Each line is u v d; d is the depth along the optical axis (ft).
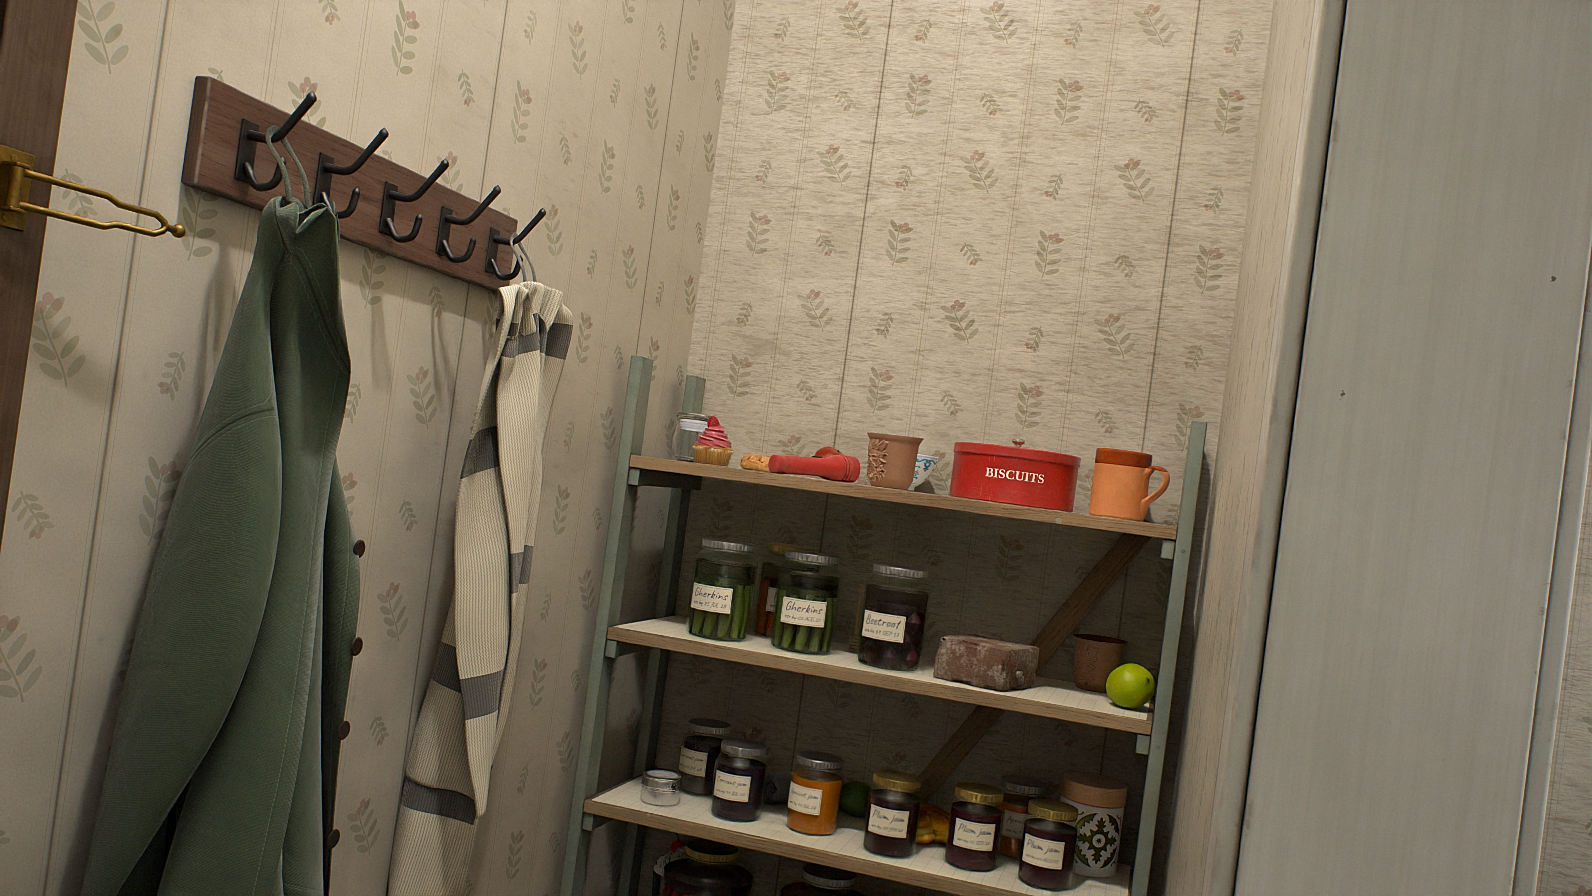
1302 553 2.092
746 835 6.384
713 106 7.564
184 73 3.708
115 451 3.636
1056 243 7.088
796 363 7.480
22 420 3.333
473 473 5.067
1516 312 2.021
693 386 7.438
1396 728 2.040
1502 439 2.017
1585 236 1.999
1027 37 7.191
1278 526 2.126
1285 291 2.146
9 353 3.226
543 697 6.387
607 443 6.737
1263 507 2.132
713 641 6.617
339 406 3.853
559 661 6.509
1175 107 6.943
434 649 5.369
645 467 6.635
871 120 7.425
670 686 7.601
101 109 3.449
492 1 5.191
